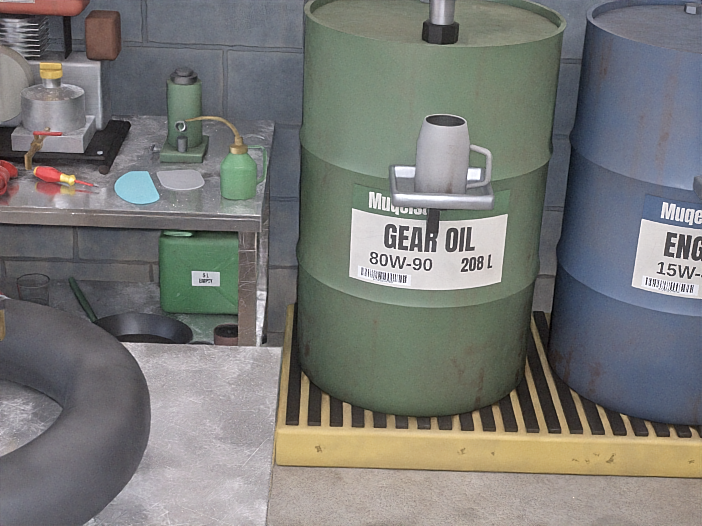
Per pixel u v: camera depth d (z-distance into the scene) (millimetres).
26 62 2826
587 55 2760
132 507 1282
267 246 3245
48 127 2744
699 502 2775
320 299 2835
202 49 3096
